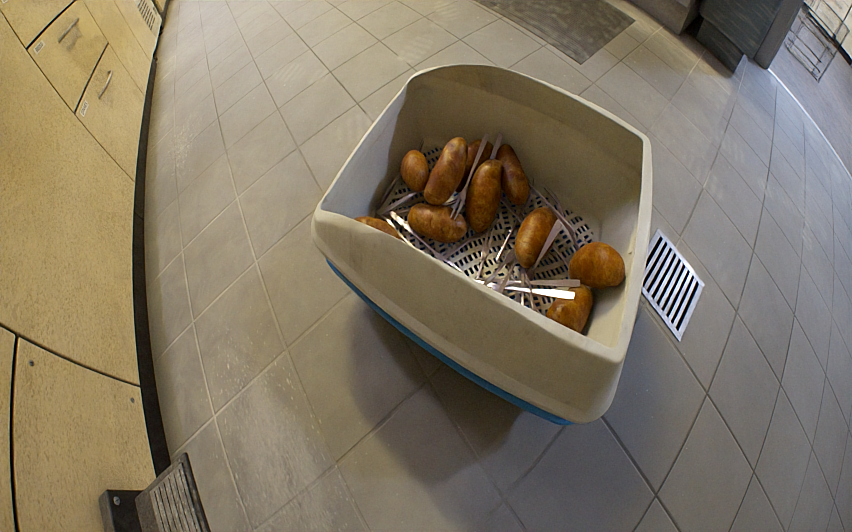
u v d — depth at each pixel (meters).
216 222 0.645
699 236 0.506
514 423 0.422
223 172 0.715
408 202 0.532
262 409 0.461
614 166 0.412
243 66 0.952
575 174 0.469
